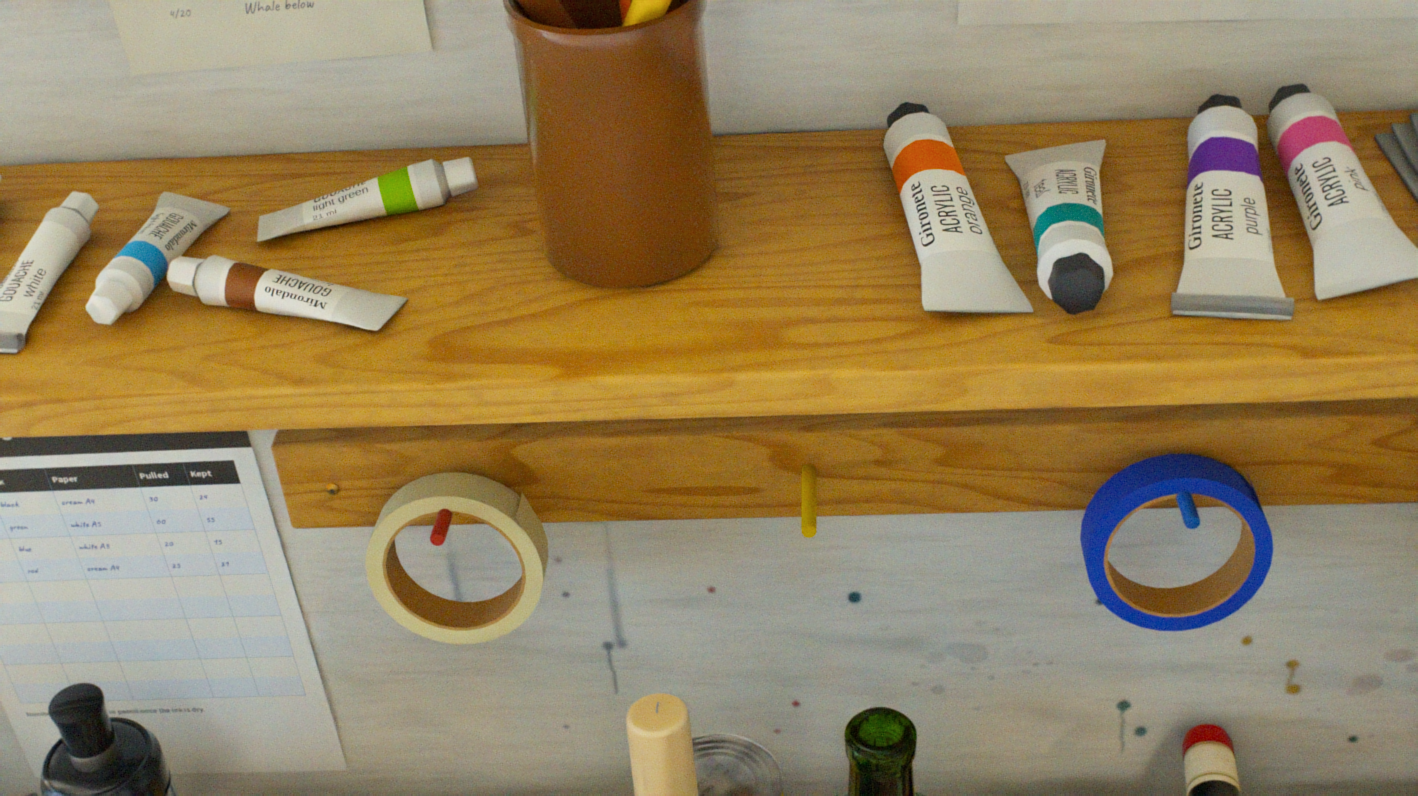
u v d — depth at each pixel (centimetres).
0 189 88.0
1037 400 71.4
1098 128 85.0
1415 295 72.4
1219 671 107.5
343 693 112.3
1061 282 70.9
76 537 105.3
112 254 82.3
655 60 70.7
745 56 85.0
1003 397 71.4
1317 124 78.2
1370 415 93.5
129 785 102.3
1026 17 82.9
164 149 89.5
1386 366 69.6
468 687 111.4
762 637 107.6
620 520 100.0
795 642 107.7
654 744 79.5
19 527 105.0
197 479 102.2
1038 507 98.0
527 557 96.6
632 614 107.0
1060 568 103.2
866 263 77.1
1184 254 75.9
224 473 101.8
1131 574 103.2
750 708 111.3
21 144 89.7
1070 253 71.8
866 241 78.5
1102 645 106.7
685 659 109.0
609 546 103.9
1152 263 75.6
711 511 99.3
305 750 115.3
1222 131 78.5
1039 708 110.1
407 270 79.3
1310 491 96.4
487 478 97.1
